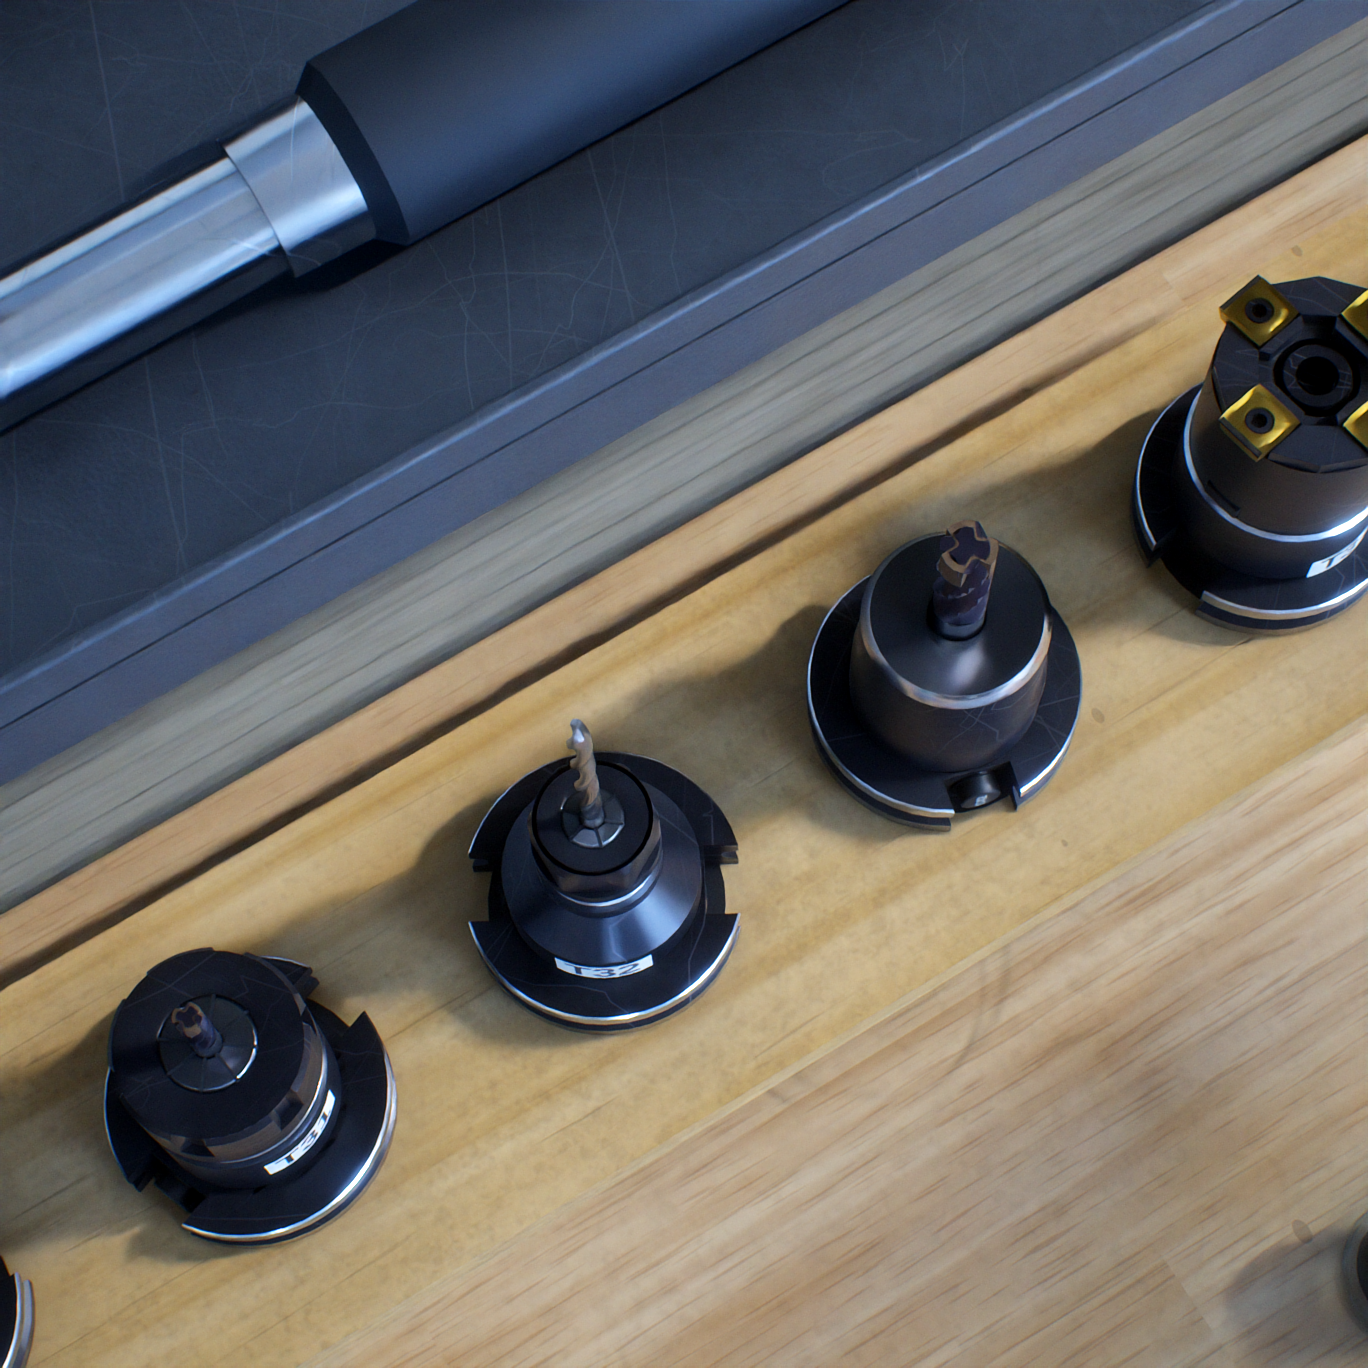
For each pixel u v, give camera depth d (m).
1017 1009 0.810
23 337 0.446
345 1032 0.675
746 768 0.711
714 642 0.722
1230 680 0.717
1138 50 0.474
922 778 0.693
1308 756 0.719
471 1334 0.783
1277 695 0.715
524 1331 0.783
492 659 0.847
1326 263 0.754
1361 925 0.817
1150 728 0.713
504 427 0.459
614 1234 0.792
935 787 0.692
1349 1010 0.809
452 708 0.842
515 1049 0.689
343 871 0.704
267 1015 0.624
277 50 0.490
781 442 1.087
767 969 0.694
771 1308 0.784
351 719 0.842
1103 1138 0.798
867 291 0.492
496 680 0.845
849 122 0.484
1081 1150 0.797
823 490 0.863
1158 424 0.722
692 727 0.715
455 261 0.476
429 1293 0.679
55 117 0.486
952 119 0.484
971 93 0.485
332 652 1.021
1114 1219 0.791
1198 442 0.682
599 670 0.720
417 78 0.452
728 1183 0.796
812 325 0.491
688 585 0.854
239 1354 0.666
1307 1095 0.801
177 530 0.461
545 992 0.677
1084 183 1.036
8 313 0.446
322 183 0.452
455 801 0.710
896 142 0.482
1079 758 0.711
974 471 0.736
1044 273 1.087
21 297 0.447
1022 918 0.698
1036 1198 0.793
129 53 0.490
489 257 0.476
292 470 0.464
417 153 0.453
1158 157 1.056
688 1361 0.780
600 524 1.055
